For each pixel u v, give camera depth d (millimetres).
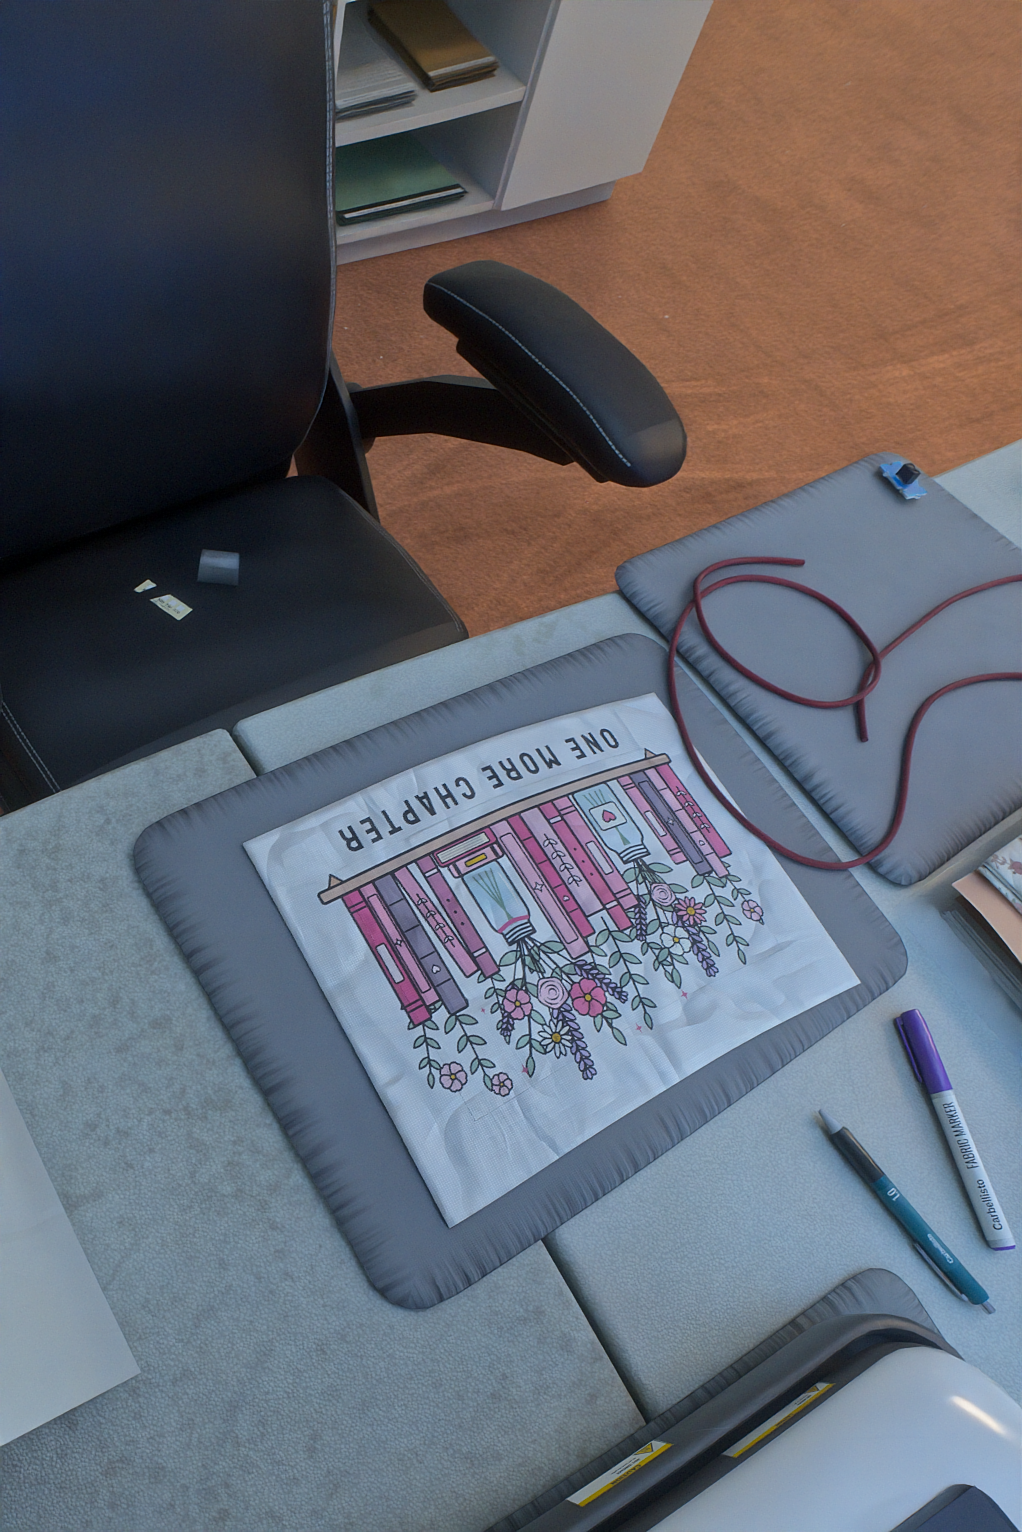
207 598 768
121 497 732
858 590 570
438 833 468
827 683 533
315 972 434
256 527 811
